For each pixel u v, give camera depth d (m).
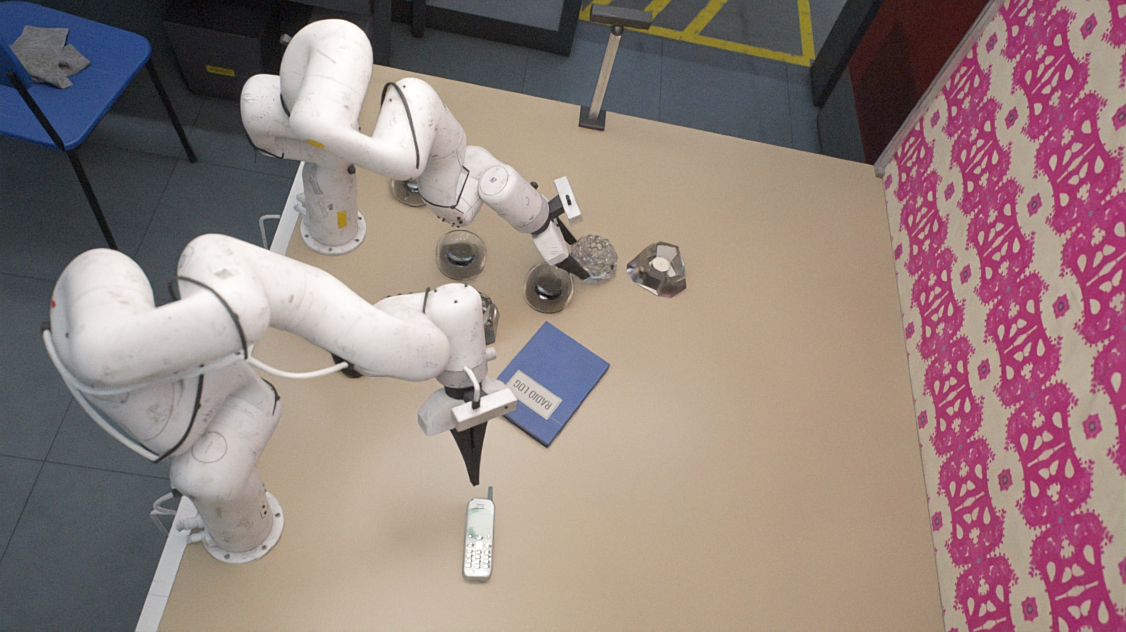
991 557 1.398
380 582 1.364
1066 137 1.397
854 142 2.858
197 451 1.105
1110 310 1.230
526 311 1.680
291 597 1.329
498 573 1.405
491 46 3.128
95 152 2.582
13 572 1.944
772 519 1.541
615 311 1.717
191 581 1.316
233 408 1.143
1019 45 1.577
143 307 0.900
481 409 1.178
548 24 3.064
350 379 1.539
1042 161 1.449
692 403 1.638
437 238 1.734
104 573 1.977
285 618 1.312
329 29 1.166
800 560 1.509
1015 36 1.596
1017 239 1.481
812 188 1.997
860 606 1.484
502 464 1.505
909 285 1.832
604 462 1.541
